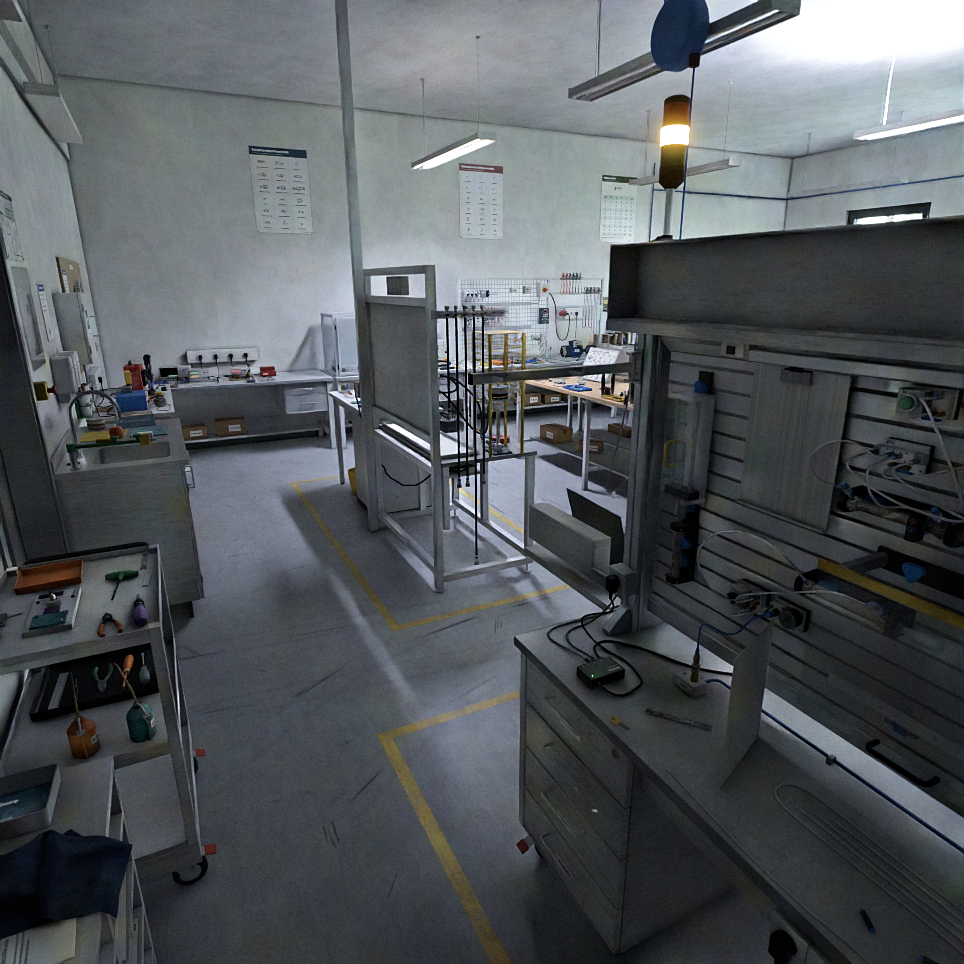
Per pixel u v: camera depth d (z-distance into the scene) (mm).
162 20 4648
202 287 6803
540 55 5403
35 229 3695
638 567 1795
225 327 7006
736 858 1140
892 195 8707
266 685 2952
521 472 6243
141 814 1984
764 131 8183
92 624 1715
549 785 1811
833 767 1335
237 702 2833
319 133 6910
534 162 8087
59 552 3092
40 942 906
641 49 5275
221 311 6946
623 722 1475
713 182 9402
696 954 1628
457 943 1795
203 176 6540
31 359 2997
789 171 9994
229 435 7003
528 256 8395
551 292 8250
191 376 6608
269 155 6750
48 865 995
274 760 2487
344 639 3330
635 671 1659
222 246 6784
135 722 1763
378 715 2743
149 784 2103
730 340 1289
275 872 2014
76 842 1052
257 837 2142
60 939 910
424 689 2917
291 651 3224
